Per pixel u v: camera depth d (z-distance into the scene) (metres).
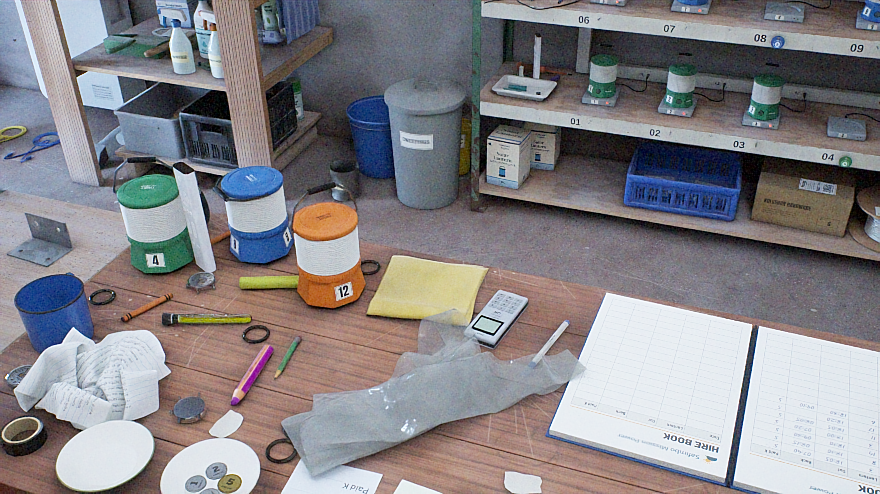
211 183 3.458
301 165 3.576
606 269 2.921
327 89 3.670
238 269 1.330
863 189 2.905
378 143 3.361
